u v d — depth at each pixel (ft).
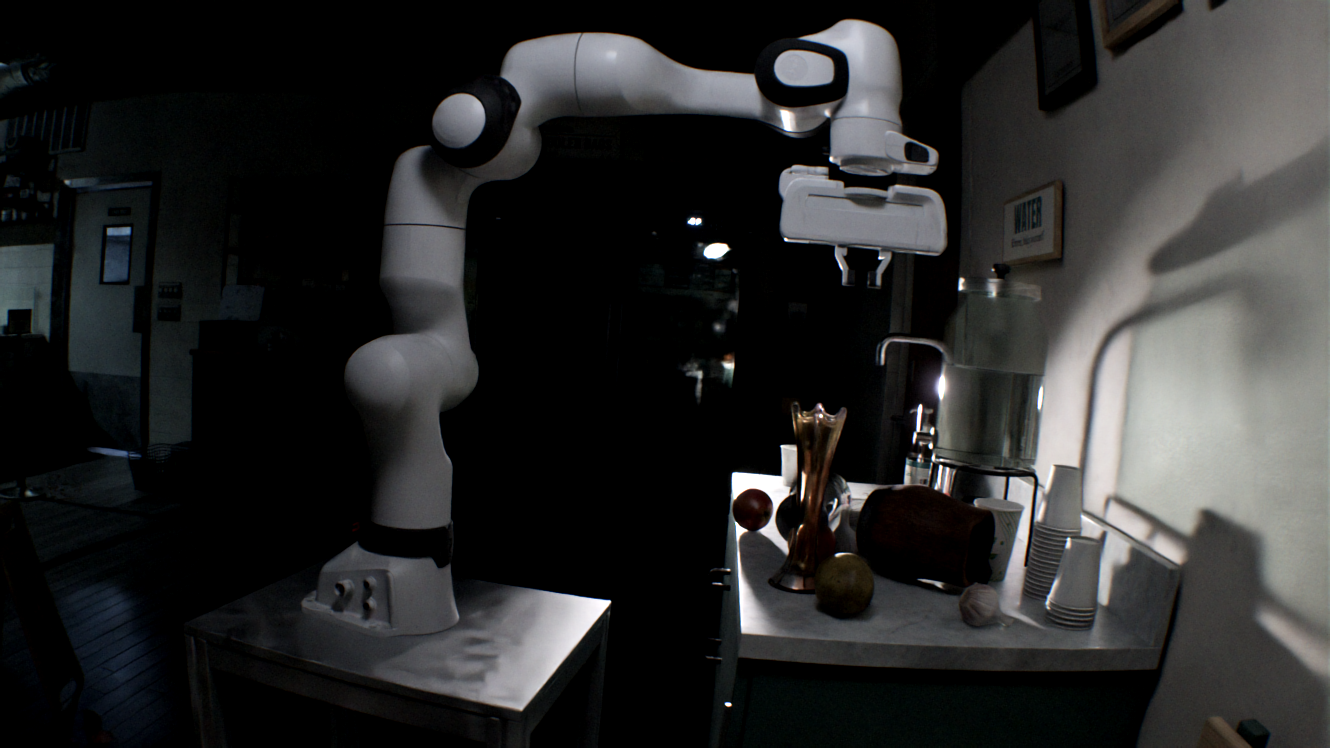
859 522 3.732
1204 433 2.626
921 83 7.907
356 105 17.468
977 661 2.826
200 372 16.852
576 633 3.809
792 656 2.953
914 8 8.076
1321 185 1.714
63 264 19.569
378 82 17.321
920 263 9.120
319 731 7.758
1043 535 3.347
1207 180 2.555
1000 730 2.862
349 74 17.418
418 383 3.398
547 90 3.293
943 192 8.063
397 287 3.539
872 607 3.283
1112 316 3.606
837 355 14.104
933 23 7.276
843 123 3.005
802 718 3.003
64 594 10.223
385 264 3.556
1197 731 2.299
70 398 19.968
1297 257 1.923
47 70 16.270
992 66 5.506
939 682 2.893
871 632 2.994
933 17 7.254
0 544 6.861
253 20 17.701
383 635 3.571
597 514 14.793
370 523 3.698
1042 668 2.778
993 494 5.082
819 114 3.156
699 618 11.845
